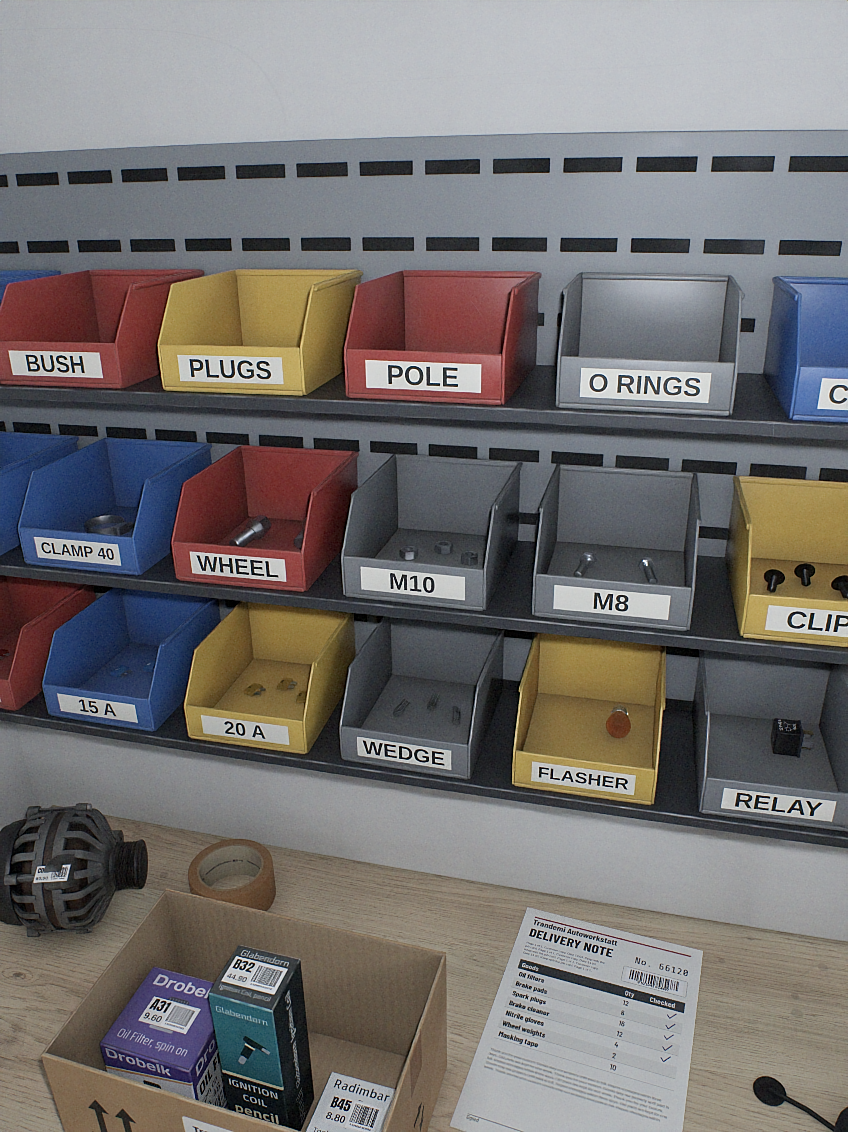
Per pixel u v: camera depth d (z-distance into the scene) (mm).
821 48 684
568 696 954
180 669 951
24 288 807
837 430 618
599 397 659
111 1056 780
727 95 714
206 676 923
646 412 654
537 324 808
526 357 764
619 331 791
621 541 870
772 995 947
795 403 624
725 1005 938
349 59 776
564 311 663
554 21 724
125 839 1196
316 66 785
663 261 765
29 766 1248
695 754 851
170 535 883
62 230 895
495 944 1023
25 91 861
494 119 766
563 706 936
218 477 887
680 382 639
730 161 720
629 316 784
